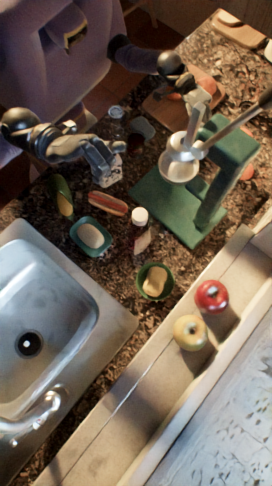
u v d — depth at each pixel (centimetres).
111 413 65.7
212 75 114.1
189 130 65.4
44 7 76.7
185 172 81.5
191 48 117.7
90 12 93.3
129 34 237.8
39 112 101.7
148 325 87.6
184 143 70.1
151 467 59.1
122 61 105.2
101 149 50.4
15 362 101.3
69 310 106.5
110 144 51.7
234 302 73.0
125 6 246.3
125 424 65.2
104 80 224.5
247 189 100.7
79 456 63.3
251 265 75.8
